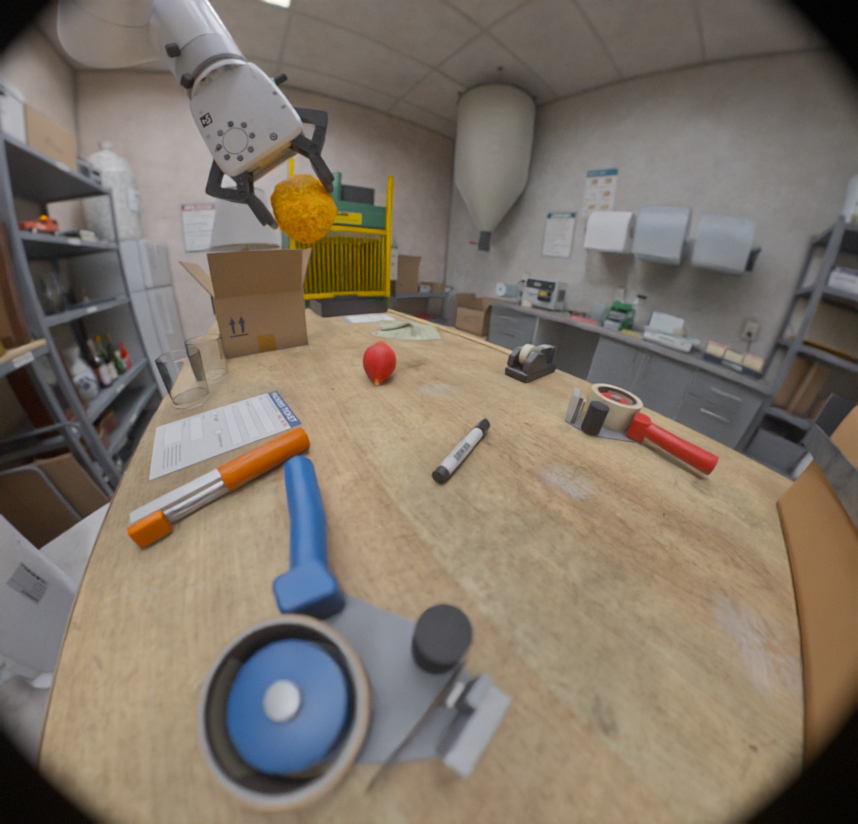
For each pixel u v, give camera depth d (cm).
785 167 62.1
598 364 161.4
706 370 104.7
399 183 259.9
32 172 44.1
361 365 58.4
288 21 85.8
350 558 19.0
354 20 92.8
